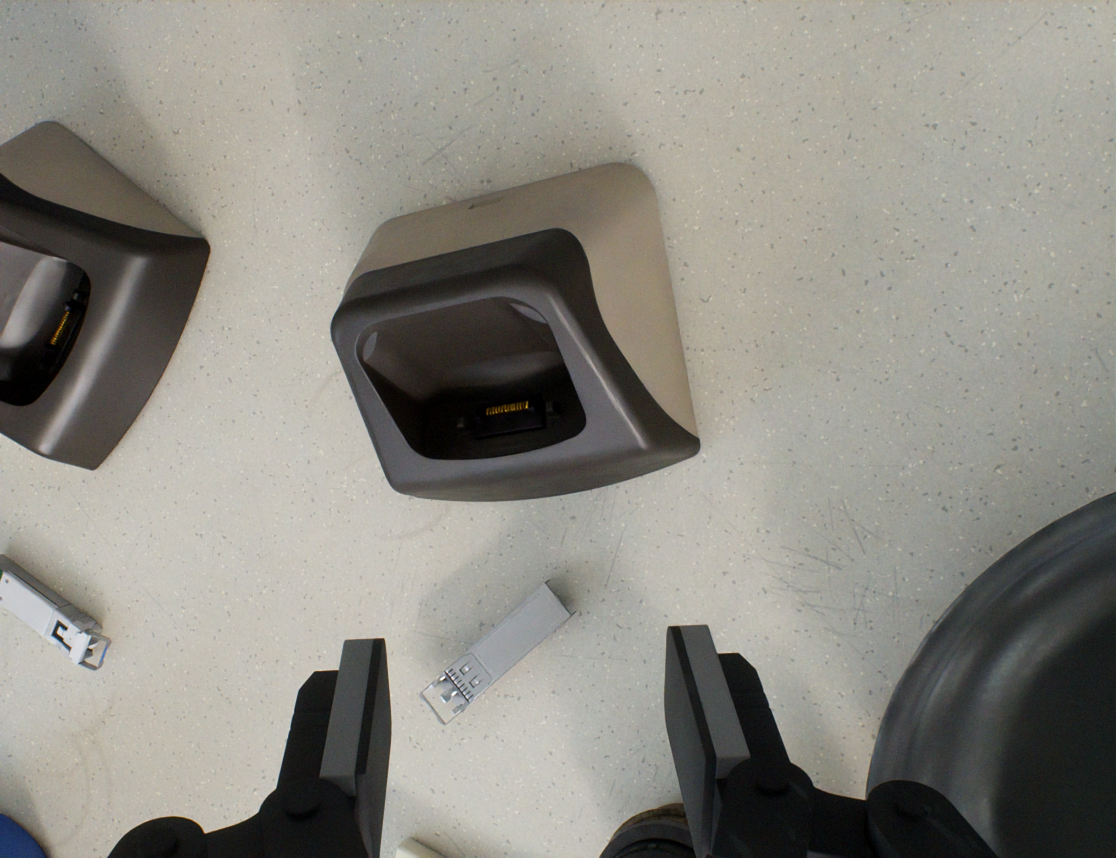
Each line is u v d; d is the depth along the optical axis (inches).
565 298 11.80
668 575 14.02
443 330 12.54
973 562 12.74
